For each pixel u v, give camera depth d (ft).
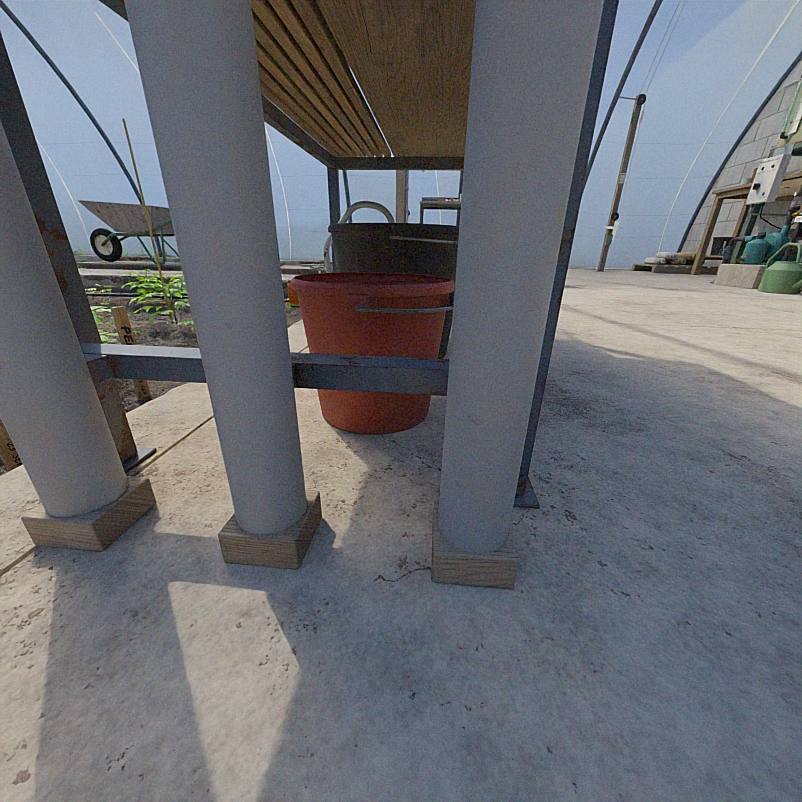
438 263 2.146
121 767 0.546
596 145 14.103
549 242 0.569
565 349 2.927
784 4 10.401
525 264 0.571
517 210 0.540
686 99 12.749
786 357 2.836
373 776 0.542
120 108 14.507
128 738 0.578
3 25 12.300
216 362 0.689
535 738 0.588
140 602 0.796
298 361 0.937
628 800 0.524
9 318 0.720
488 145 0.529
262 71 1.847
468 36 1.503
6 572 0.861
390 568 0.894
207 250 0.605
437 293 1.317
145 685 0.647
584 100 0.519
